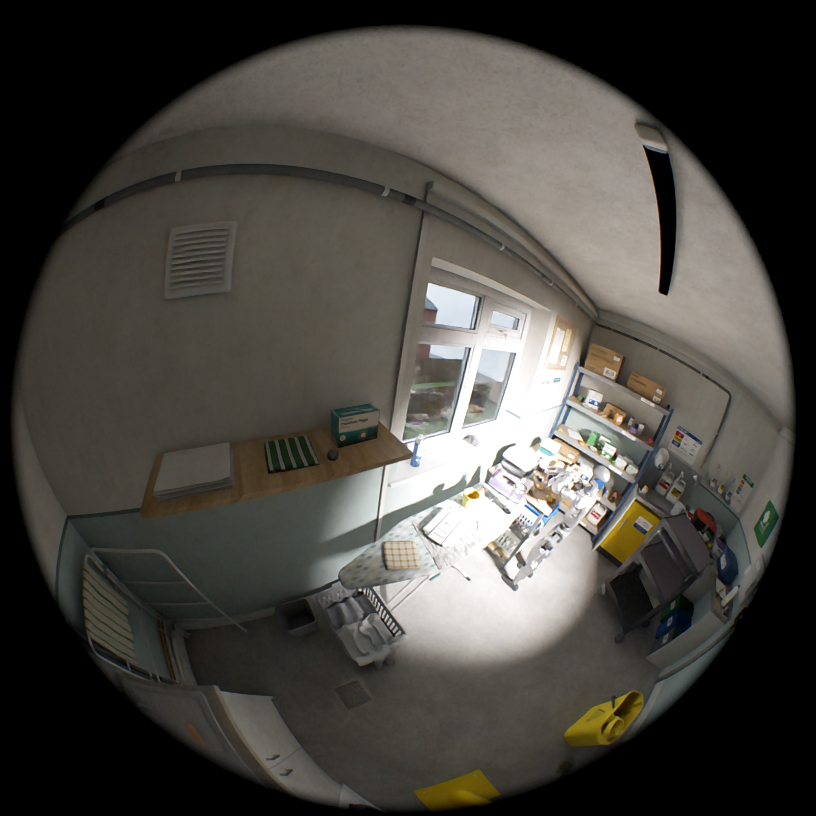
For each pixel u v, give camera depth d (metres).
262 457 0.648
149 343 0.391
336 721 0.590
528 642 1.175
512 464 1.734
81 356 0.219
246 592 0.988
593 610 1.311
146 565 0.542
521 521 2.107
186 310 0.430
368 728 0.577
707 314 0.477
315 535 1.095
